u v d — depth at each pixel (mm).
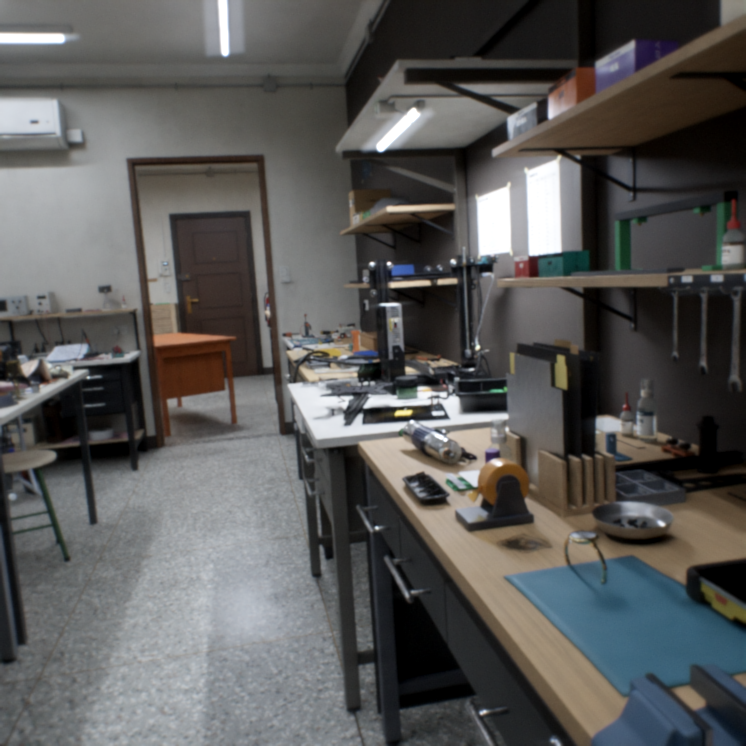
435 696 1730
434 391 2230
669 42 1063
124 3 3682
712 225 1314
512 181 2216
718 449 1352
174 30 4106
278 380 5147
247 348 8745
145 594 2600
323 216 5076
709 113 1246
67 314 4579
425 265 3311
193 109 4804
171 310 8164
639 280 1048
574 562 880
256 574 2719
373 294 2298
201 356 5614
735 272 846
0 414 2198
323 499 1928
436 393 2208
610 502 1055
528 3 1937
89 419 4912
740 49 873
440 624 1044
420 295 3449
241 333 8707
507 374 1244
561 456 1056
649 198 1503
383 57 3779
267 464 4386
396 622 1683
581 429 1090
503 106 1651
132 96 4714
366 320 4974
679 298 1431
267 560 2851
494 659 808
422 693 1721
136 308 4820
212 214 8445
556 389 1053
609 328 1712
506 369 2406
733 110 1234
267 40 4368
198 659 2119
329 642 2172
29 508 3765
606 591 789
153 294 8433
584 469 1051
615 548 916
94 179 4728
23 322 4746
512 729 767
